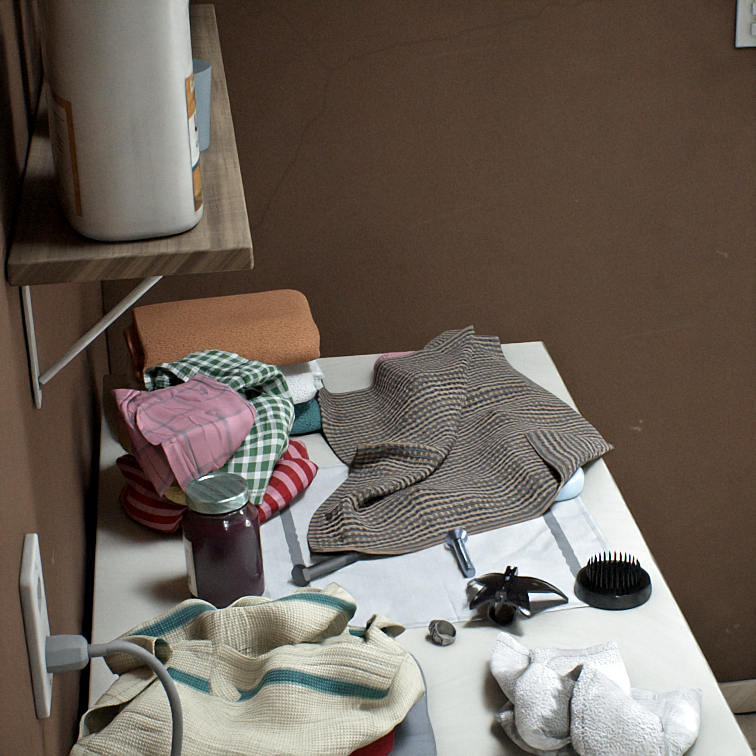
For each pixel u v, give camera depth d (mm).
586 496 2027
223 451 1927
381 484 2018
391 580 1874
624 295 2822
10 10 1585
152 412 1947
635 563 1890
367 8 2600
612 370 2871
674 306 2839
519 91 2674
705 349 2875
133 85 1353
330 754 1504
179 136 1383
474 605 1774
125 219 1391
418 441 2141
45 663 1353
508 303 2806
